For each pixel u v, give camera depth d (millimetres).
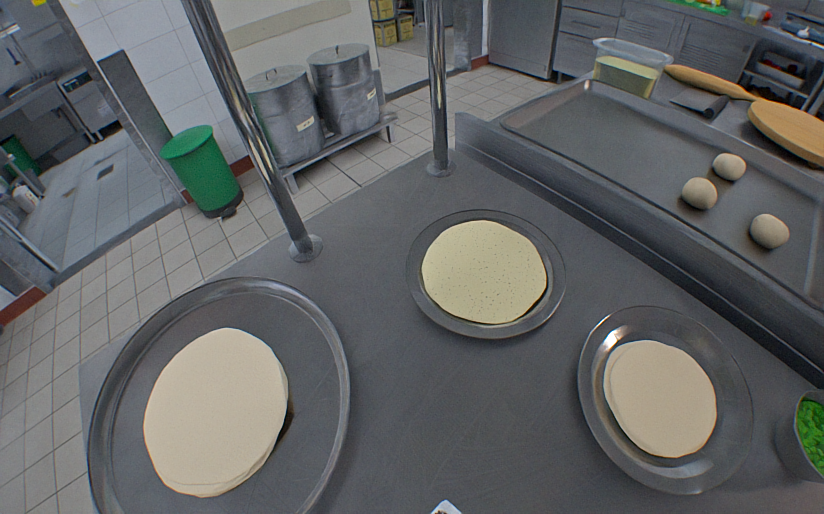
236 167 2092
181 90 1595
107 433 267
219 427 264
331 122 1948
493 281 342
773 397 223
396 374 300
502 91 2553
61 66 2835
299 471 246
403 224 429
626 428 232
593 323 309
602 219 400
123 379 308
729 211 379
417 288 348
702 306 299
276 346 328
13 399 1127
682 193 397
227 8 1454
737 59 1403
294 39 1790
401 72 3045
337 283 378
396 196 468
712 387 236
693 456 209
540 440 246
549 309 313
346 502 230
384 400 285
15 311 1483
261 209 1843
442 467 242
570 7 2156
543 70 2554
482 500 222
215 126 1846
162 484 238
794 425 176
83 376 318
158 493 232
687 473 199
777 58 1474
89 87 2800
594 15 1961
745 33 1293
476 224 394
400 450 255
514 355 299
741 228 357
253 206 1873
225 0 1423
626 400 245
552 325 314
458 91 2613
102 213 2104
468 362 300
